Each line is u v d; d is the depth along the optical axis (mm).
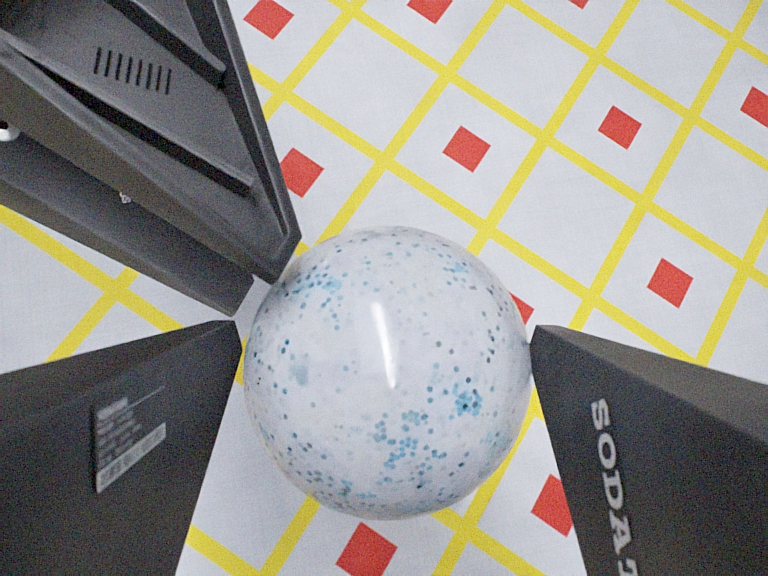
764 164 391
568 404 96
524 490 315
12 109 81
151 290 315
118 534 68
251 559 289
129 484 70
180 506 88
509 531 309
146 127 88
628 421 72
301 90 358
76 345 303
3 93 77
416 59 375
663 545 63
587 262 355
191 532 288
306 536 295
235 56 95
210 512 292
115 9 96
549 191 364
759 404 58
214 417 105
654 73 397
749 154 391
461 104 371
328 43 369
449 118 367
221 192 98
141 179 83
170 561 84
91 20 94
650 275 358
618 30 402
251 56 359
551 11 399
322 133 352
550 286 348
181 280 126
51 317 305
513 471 317
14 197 121
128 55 95
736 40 414
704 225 373
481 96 374
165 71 98
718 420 53
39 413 52
